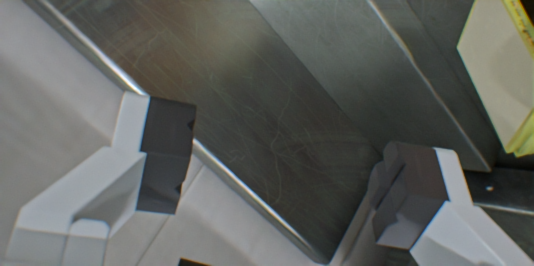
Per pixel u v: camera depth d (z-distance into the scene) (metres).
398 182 0.132
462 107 0.515
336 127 0.589
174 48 0.471
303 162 0.561
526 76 0.377
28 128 0.422
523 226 0.532
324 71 0.546
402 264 0.633
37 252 0.094
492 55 0.415
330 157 0.584
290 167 0.551
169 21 0.467
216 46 0.496
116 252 0.466
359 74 0.522
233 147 0.509
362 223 0.650
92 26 0.427
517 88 0.392
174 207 0.127
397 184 0.133
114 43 0.438
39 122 0.427
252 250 0.553
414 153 0.137
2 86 0.410
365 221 0.653
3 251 0.412
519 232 0.530
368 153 0.620
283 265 0.577
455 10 0.447
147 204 0.126
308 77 0.564
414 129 0.551
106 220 0.114
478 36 0.429
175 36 0.471
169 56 0.468
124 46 0.443
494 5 0.396
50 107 0.432
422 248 0.136
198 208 0.514
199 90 0.486
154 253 0.487
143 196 0.124
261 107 0.528
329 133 0.583
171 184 0.122
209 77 0.492
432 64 0.486
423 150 0.138
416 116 0.531
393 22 0.454
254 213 0.554
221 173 0.509
